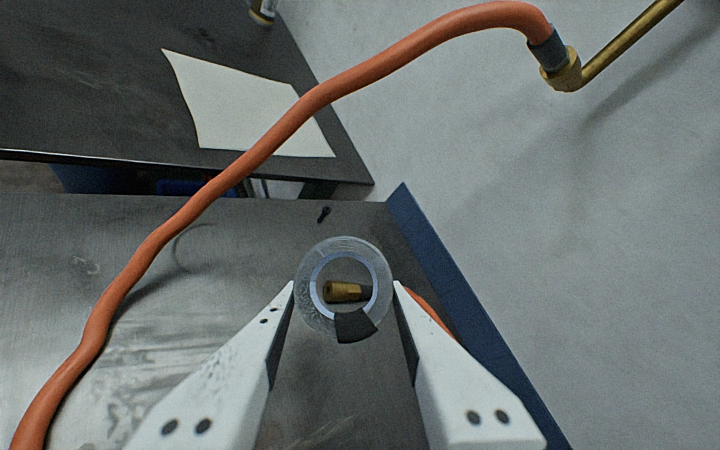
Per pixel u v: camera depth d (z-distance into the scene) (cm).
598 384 27.5
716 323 21.4
